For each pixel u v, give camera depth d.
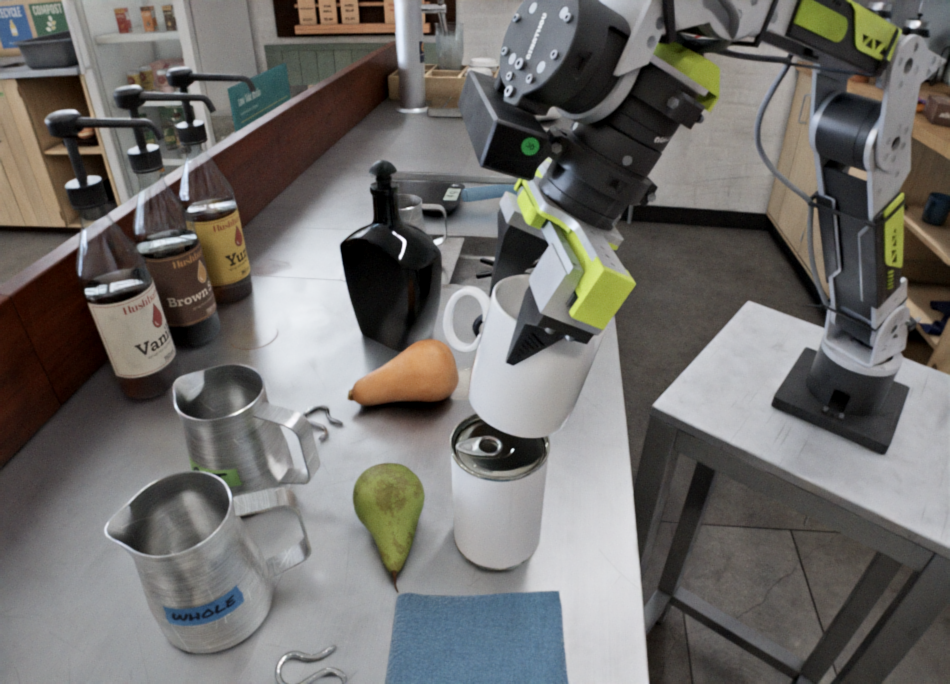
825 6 0.342
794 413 0.710
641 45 0.294
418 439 0.626
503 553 0.480
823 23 0.347
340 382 0.704
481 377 0.445
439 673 0.416
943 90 2.333
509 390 0.428
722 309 2.581
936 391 0.746
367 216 1.110
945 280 1.998
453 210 1.131
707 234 3.228
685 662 1.307
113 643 0.432
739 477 0.690
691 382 0.770
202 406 0.550
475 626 0.447
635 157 0.346
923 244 2.117
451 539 0.522
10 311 0.581
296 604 0.467
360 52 3.043
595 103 0.316
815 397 0.716
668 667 1.299
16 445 0.598
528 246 0.450
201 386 0.541
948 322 1.632
